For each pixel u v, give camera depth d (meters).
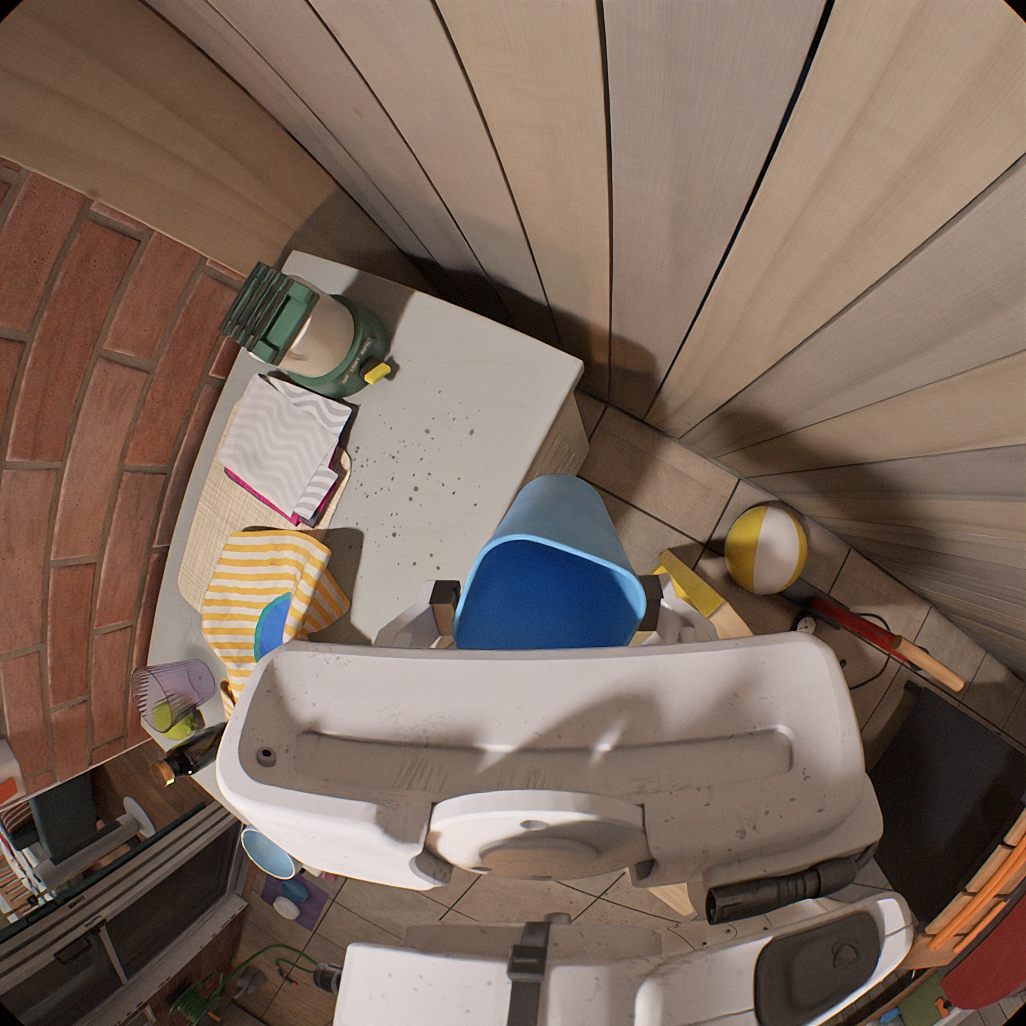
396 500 0.474
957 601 0.805
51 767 0.391
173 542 0.537
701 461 1.214
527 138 0.285
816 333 0.347
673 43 0.140
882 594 1.120
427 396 0.465
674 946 0.275
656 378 0.775
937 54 0.054
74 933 0.465
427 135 0.327
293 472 0.464
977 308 0.168
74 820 1.574
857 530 0.908
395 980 0.055
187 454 0.527
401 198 0.494
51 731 0.392
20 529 0.302
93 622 0.453
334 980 0.071
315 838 0.099
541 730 0.127
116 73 0.154
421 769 0.120
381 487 0.477
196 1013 0.903
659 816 0.099
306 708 0.136
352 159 0.420
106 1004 0.506
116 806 1.814
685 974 0.052
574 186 0.330
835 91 0.114
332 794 0.103
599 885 1.299
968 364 0.217
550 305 0.682
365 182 0.478
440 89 0.251
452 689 0.141
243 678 0.465
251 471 0.465
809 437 0.595
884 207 0.164
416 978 0.054
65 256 0.237
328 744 0.127
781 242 0.259
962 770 0.671
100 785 1.835
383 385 0.473
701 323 0.471
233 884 1.588
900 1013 0.616
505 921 1.366
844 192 0.176
